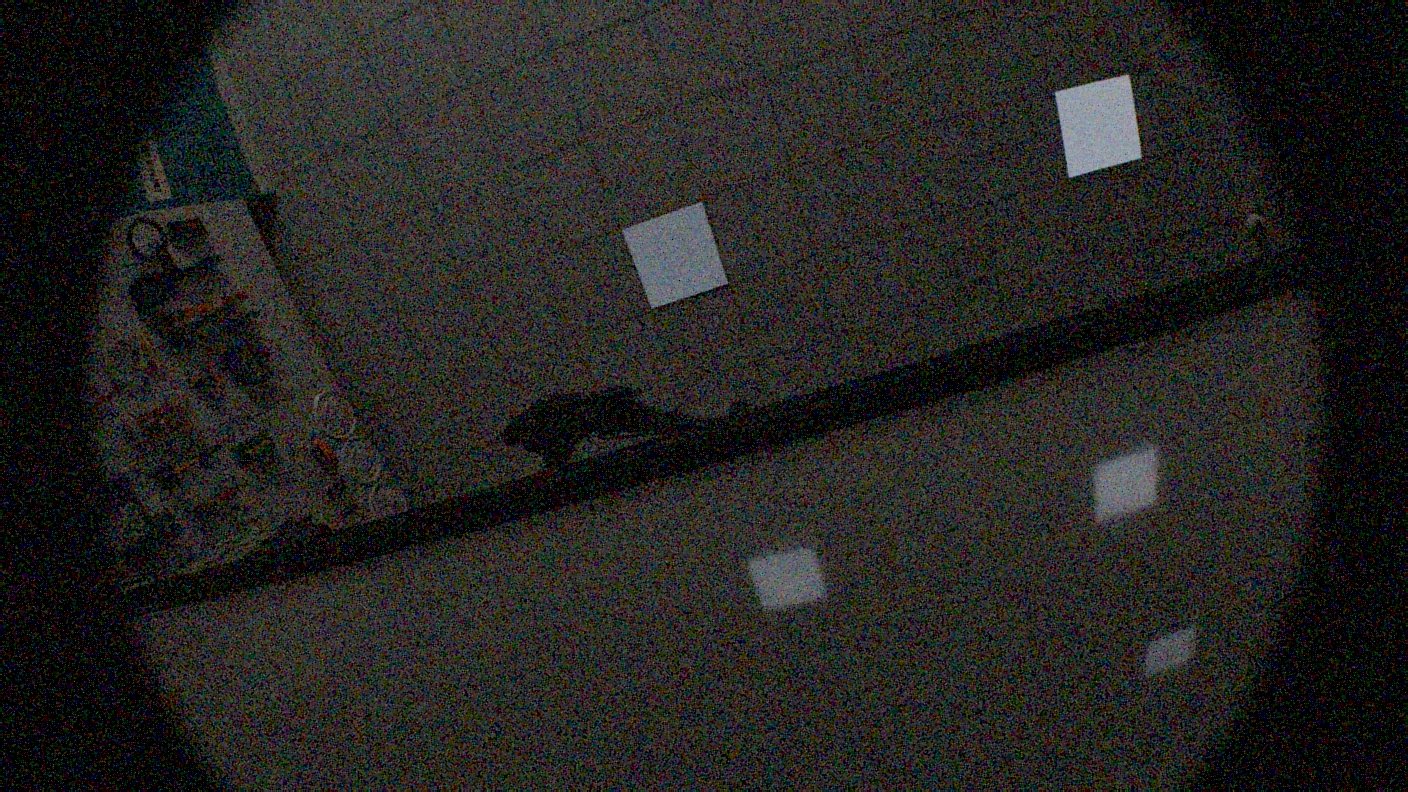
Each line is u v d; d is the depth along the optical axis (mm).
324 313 3936
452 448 4344
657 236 3674
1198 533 296
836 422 579
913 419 544
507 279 3816
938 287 3753
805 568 397
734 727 295
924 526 396
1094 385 485
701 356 3993
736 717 301
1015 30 3108
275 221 3676
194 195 2937
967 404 535
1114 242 3580
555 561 520
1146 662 241
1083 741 221
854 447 532
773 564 413
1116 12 3002
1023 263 3667
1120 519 332
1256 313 489
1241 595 247
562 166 3522
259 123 3408
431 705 384
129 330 2373
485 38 3223
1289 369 390
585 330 3942
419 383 4136
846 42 3192
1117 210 3496
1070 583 303
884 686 288
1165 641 247
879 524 415
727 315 3872
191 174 2927
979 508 392
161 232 2567
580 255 3741
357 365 4093
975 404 530
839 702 288
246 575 694
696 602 402
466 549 604
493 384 4123
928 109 3322
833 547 408
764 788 257
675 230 3656
